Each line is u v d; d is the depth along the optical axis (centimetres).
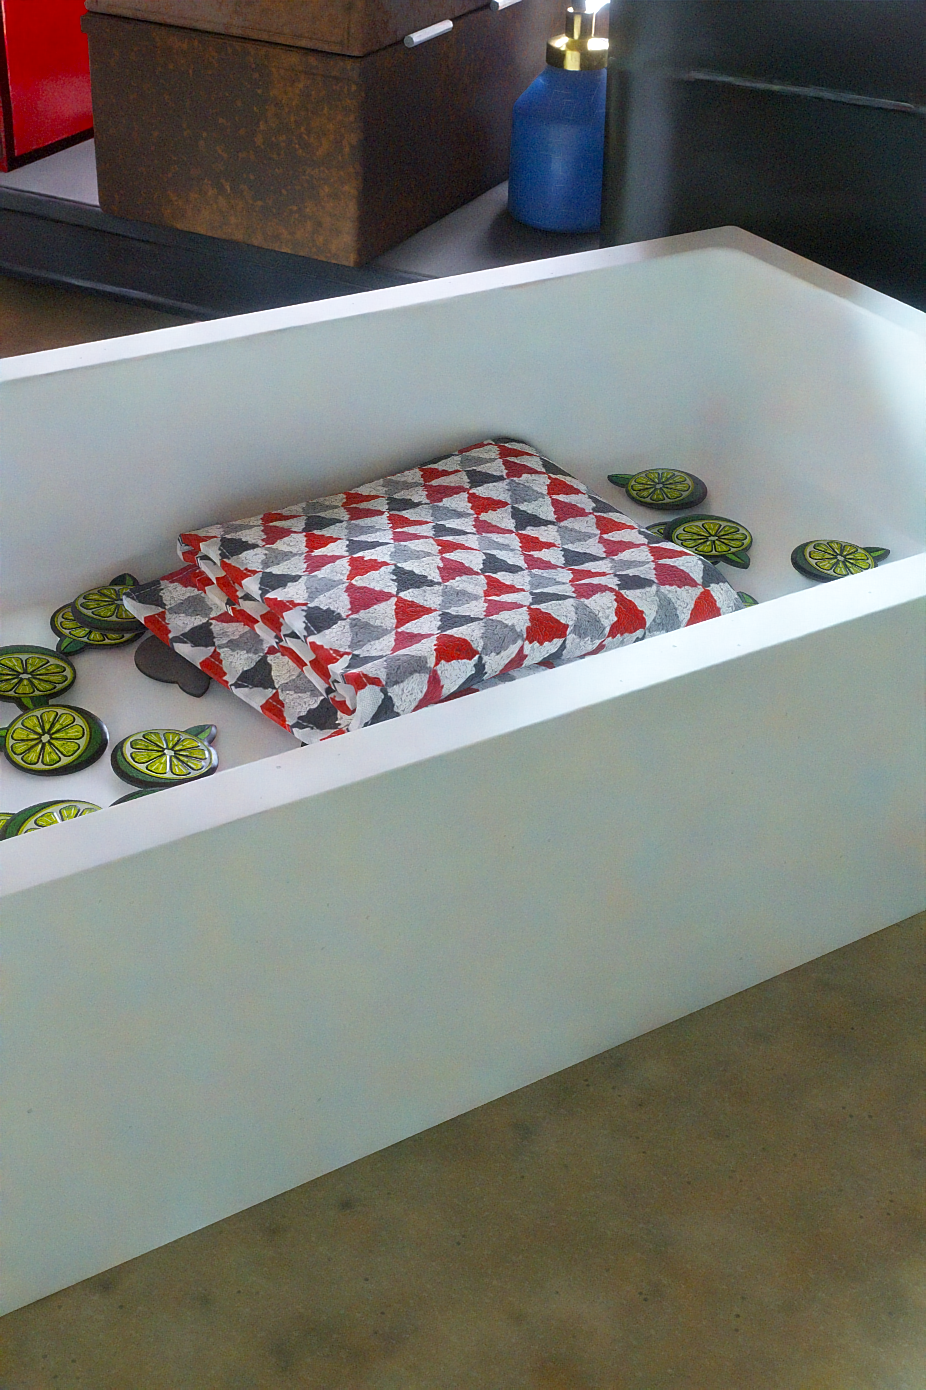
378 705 68.4
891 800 70.9
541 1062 66.6
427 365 89.1
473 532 80.6
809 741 66.2
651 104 99.3
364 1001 59.7
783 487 93.9
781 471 94.6
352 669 70.2
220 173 112.3
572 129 115.1
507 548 79.3
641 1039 69.1
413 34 108.5
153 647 78.1
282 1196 62.0
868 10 92.0
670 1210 62.1
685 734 62.1
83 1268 58.4
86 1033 53.6
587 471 94.9
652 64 98.2
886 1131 65.6
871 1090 67.3
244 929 55.1
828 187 97.6
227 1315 57.8
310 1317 57.9
